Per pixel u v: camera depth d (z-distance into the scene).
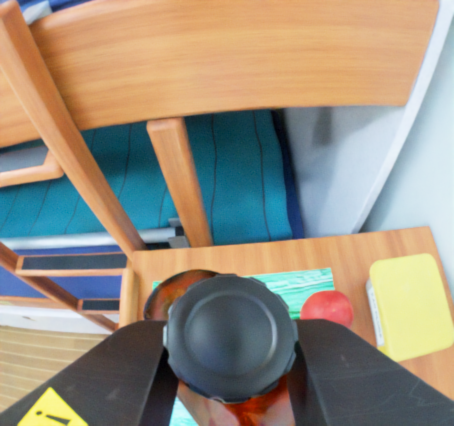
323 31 0.244
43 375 1.189
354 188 0.534
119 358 0.072
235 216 0.940
